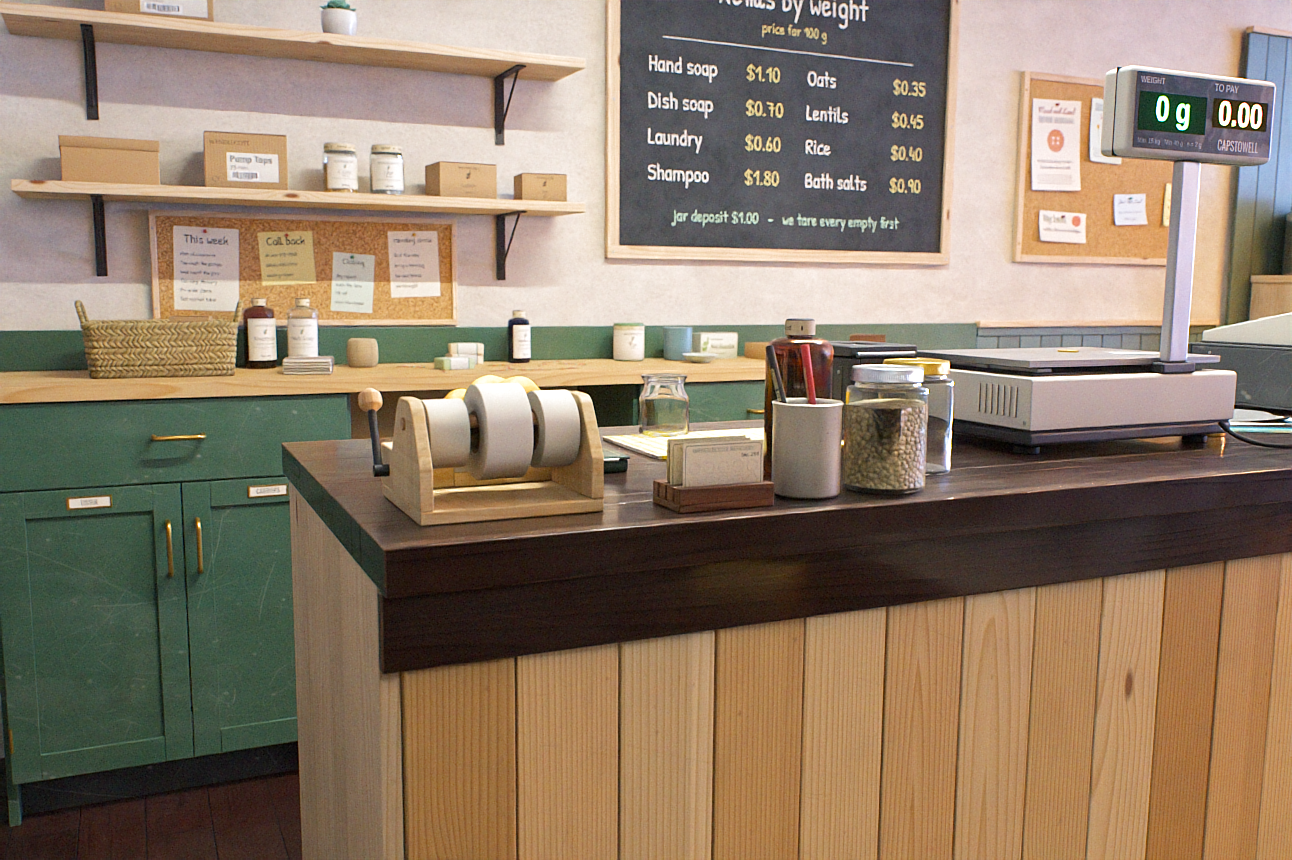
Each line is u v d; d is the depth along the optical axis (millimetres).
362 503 1057
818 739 1119
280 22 2746
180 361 2455
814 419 1079
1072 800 1280
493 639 946
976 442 1515
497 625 945
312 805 1368
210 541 2410
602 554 955
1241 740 1390
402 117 2896
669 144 3202
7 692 2283
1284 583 1388
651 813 1048
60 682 2328
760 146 3324
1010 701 1220
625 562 965
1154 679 1311
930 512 1097
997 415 1418
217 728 2465
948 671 1178
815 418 1079
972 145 3663
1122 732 1300
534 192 2905
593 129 3115
